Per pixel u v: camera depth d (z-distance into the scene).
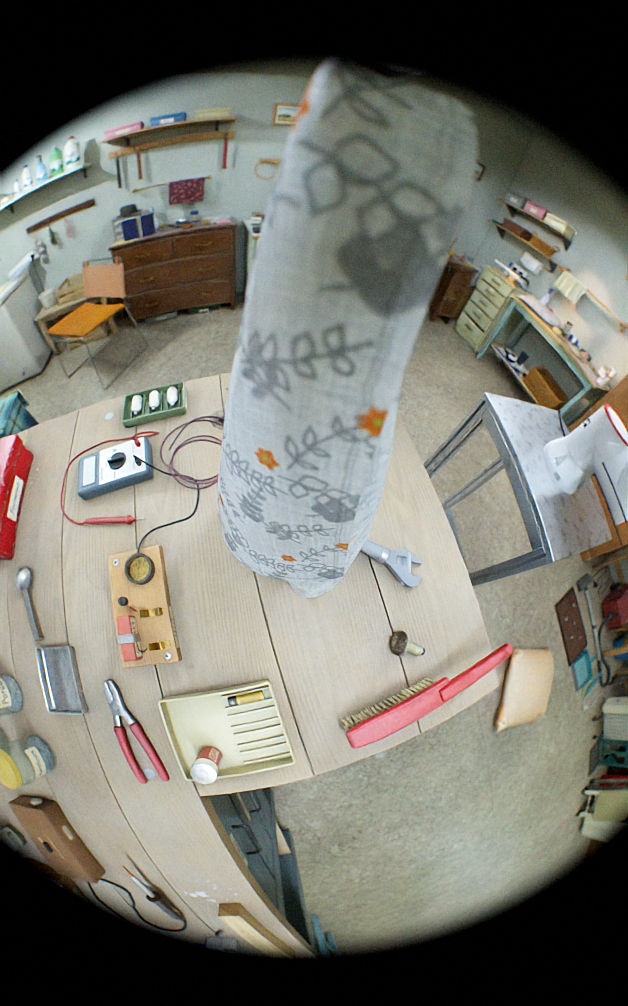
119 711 0.279
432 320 2.430
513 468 0.548
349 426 0.103
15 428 0.703
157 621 0.338
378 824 0.791
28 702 0.247
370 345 0.072
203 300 1.864
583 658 1.228
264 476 0.155
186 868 0.171
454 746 0.998
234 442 0.152
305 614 0.389
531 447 0.553
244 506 0.203
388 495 0.483
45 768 0.181
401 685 0.360
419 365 2.041
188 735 0.292
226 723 0.309
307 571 0.267
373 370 0.079
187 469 0.453
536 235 1.242
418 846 0.706
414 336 0.066
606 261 0.774
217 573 0.395
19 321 1.114
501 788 0.861
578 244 0.918
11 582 0.320
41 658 0.282
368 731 0.280
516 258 1.607
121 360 1.691
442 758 0.969
